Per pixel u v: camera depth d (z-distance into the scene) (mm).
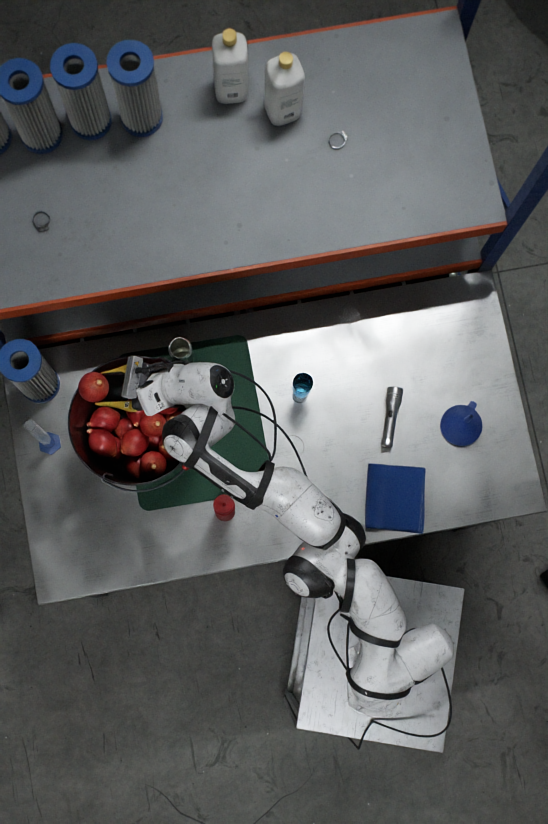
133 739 3342
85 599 3407
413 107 2472
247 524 2593
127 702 3359
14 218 2425
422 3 3728
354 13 3721
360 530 2115
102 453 2482
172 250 2416
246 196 2436
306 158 2451
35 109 2266
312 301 2680
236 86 2388
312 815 3310
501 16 3722
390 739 2503
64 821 3303
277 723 3352
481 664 3383
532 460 2621
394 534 2592
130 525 2591
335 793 3320
